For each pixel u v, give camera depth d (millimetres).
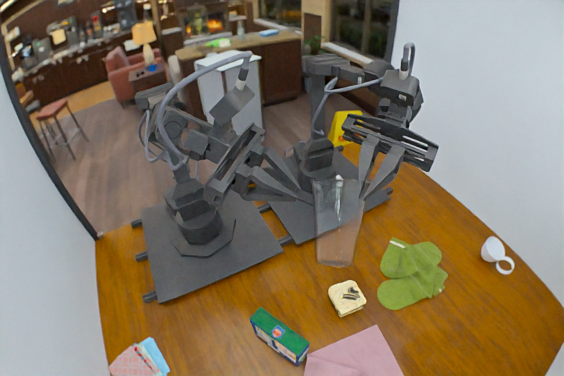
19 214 406
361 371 530
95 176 2453
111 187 2322
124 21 4282
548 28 398
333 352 570
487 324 567
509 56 557
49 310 393
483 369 477
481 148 763
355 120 414
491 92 660
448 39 721
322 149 880
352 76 543
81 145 2927
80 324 493
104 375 470
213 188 323
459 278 686
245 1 5254
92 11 4060
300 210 876
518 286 631
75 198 2216
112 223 1995
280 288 704
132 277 718
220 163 335
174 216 852
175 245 768
